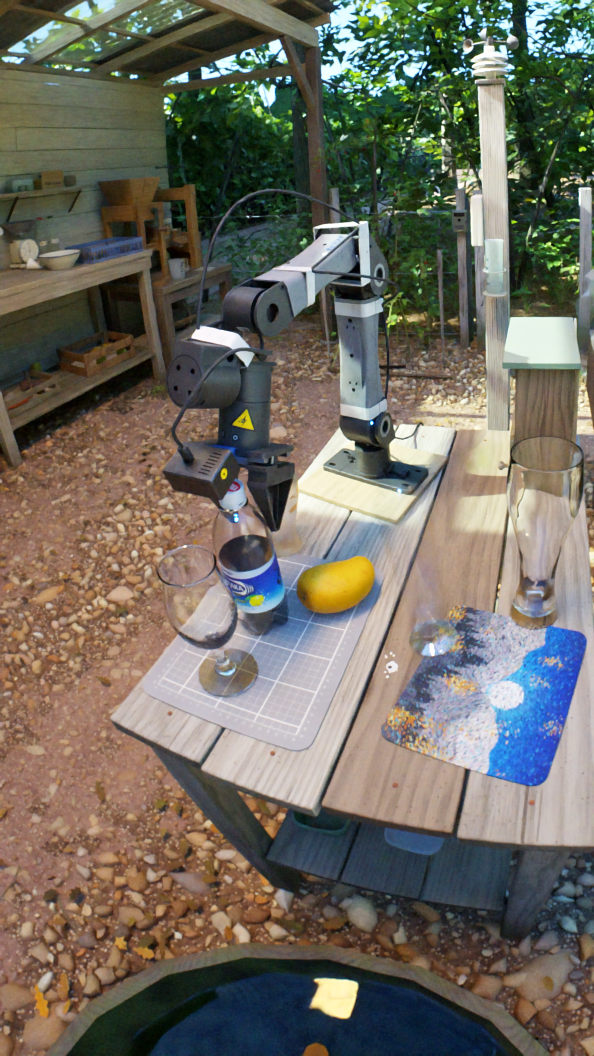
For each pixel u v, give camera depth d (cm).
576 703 39.9
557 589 58.0
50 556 133.9
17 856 33.7
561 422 76.4
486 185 126.4
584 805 27.6
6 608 105.3
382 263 82.2
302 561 64.7
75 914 27.4
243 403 53.9
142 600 125.5
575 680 42.8
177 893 39.4
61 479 183.1
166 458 212.1
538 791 29.9
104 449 212.8
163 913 33.6
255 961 20.7
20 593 114.0
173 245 342.7
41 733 67.2
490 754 34.5
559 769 32.1
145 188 318.3
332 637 50.9
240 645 48.2
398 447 96.0
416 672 45.7
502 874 39.6
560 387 75.7
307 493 81.5
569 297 433.3
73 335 290.8
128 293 311.9
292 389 294.9
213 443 53.8
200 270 354.0
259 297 56.8
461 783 31.6
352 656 48.2
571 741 35.2
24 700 75.4
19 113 249.5
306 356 345.8
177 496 183.8
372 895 46.0
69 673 89.7
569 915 39.4
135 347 303.5
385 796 30.1
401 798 29.9
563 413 76.2
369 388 80.8
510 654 47.7
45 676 86.4
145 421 245.1
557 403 76.1
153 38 305.1
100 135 318.7
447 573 62.7
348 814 28.2
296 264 67.7
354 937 36.5
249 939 32.6
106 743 71.2
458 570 63.3
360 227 74.6
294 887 44.7
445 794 30.3
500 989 25.7
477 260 341.3
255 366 56.0
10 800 45.8
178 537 158.3
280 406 269.9
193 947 28.6
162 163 386.8
